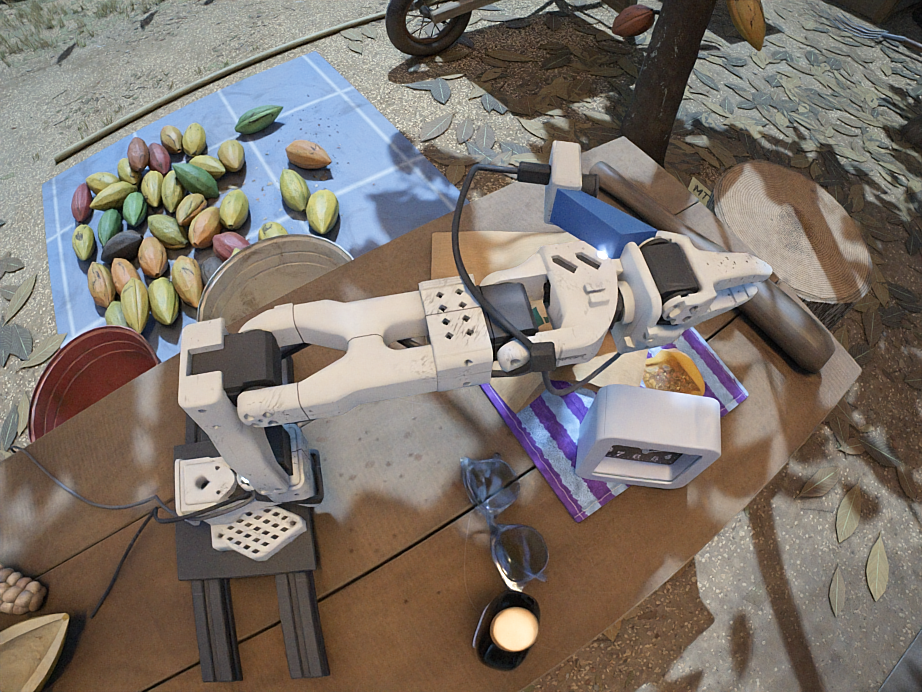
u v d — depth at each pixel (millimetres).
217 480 406
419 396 568
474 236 673
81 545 463
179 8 2430
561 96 1860
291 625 418
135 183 1571
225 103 1855
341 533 492
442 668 429
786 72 2137
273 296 1131
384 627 448
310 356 591
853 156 1817
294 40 2052
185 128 1781
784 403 566
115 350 966
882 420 1212
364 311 286
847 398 1249
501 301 283
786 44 2328
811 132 1873
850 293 798
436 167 1645
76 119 1888
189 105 1863
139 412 549
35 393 833
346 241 1480
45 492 489
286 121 1774
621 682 920
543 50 2052
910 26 2621
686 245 286
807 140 1839
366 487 516
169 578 455
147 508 493
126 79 2034
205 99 1878
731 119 1857
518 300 284
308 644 410
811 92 2061
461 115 1789
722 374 581
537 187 731
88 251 1404
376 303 288
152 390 564
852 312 1399
